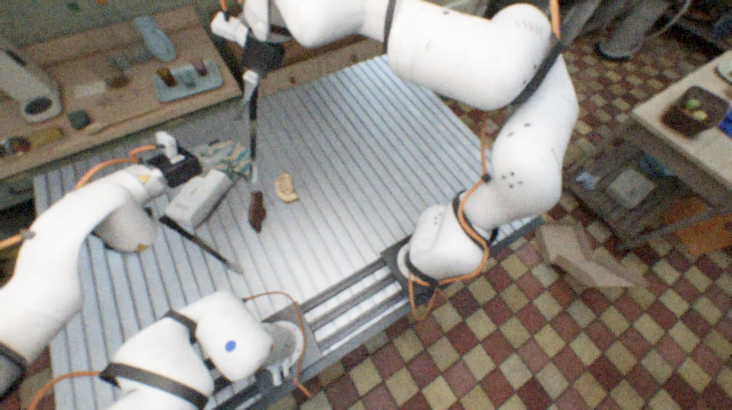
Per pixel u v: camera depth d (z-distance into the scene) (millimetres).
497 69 276
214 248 890
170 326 441
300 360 717
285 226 949
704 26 2992
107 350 757
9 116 1157
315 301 807
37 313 352
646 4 2534
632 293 1815
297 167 1048
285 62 1369
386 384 1521
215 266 864
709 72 1650
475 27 281
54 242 368
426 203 1003
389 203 995
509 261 1876
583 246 1918
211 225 926
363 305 832
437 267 503
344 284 833
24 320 341
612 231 2017
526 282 1816
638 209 1911
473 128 2416
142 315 792
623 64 2932
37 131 1083
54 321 367
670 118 1400
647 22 2614
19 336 335
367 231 942
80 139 1121
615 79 2812
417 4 304
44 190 956
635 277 1544
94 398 704
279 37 434
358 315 819
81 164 1010
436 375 1551
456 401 1502
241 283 845
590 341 1669
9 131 1123
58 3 1190
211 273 866
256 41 445
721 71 1622
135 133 1237
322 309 821
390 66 341
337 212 969
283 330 653
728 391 1582
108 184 435
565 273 1859
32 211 1488
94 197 412
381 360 1572
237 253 886
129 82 1279
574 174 2238
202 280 843
